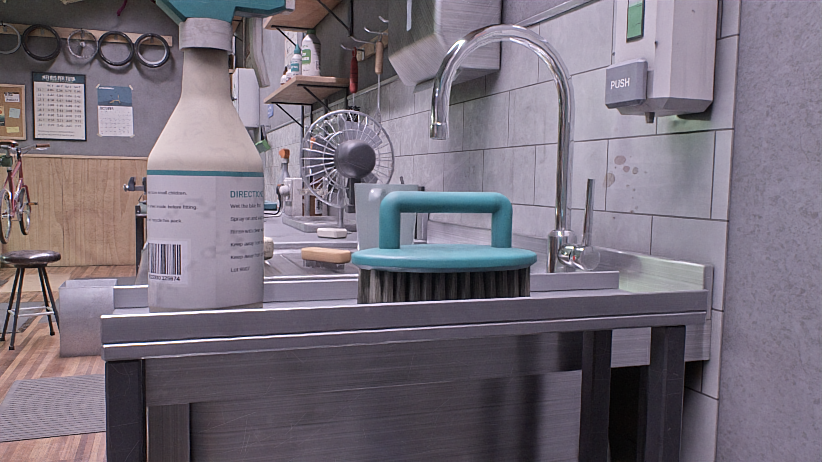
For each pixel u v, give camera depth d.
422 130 1.661
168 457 0.618
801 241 0.683
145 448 0.567
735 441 0.764
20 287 4.191
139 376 0.462
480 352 0.697
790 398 0.696
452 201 0.582
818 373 0.666
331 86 2.297
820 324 0.664
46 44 7.680
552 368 0.726
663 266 0.844
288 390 0.636
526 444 0.772
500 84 1.277
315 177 1.674
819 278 0.664
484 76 1.340
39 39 7.654
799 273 0.685
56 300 5.775
